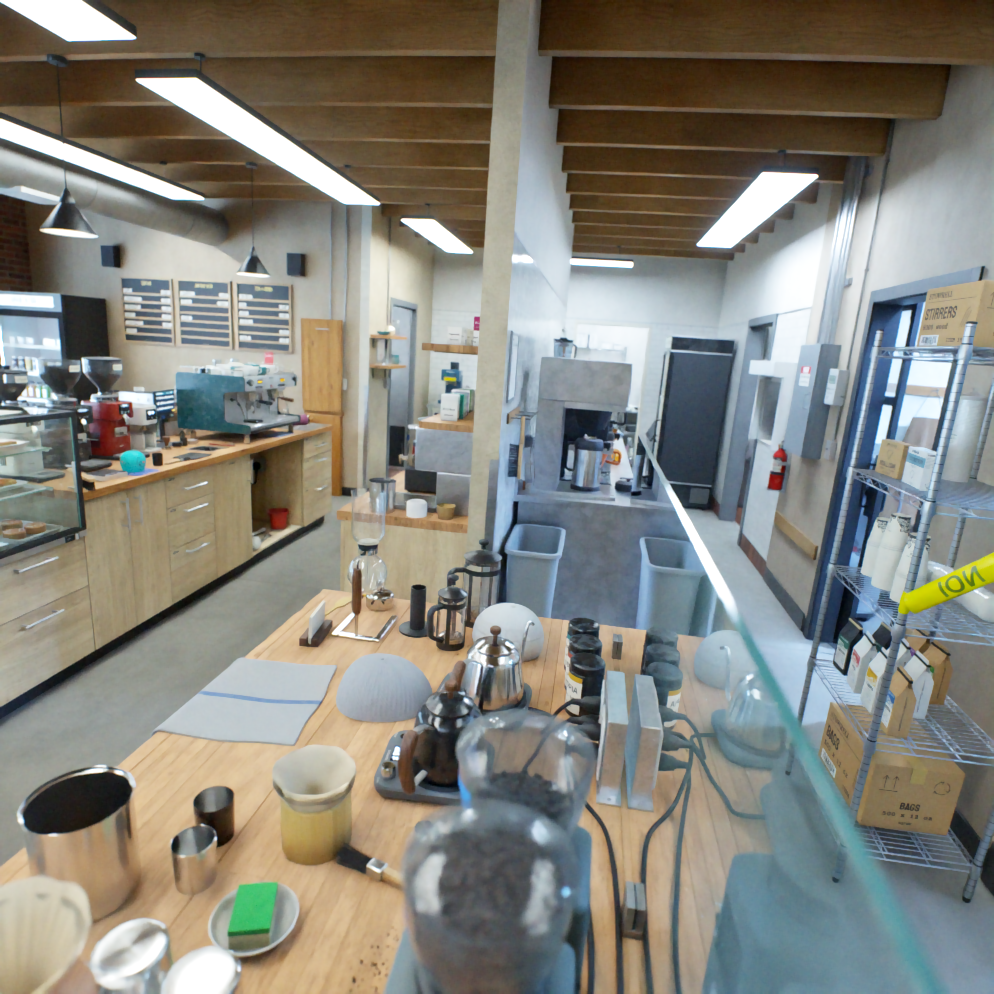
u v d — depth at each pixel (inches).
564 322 262.58
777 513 192.34
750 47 99.35
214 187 237.29
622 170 171.07
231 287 258.23
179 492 142.62
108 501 121.16
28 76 142.60
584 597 141.05
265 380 179.39
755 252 258.19
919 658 84.03
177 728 46.62
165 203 213.41
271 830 37.86
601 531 136.94
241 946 29.77
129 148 190.86
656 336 329.39
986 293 71.59
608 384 131.84
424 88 130.24
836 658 97.04
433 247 333.82
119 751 99.32
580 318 333.20
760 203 162.06
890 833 84.81
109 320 270.17
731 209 170.83
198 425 172.84
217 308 260.76
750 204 163.89
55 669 112.20
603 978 30.13
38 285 271.68
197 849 34.68
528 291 126.24
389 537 114.82
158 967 24.66
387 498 113.90
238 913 30.52
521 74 93.94
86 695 113.57
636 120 146.59
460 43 105.81
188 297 261.65
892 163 136.71
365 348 255.33
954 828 91.68
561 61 125.12
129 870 32.07
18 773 92.57
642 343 413.31
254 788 41.28
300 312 256.11
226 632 141.53
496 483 109.21
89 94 141.38
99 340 264.73
